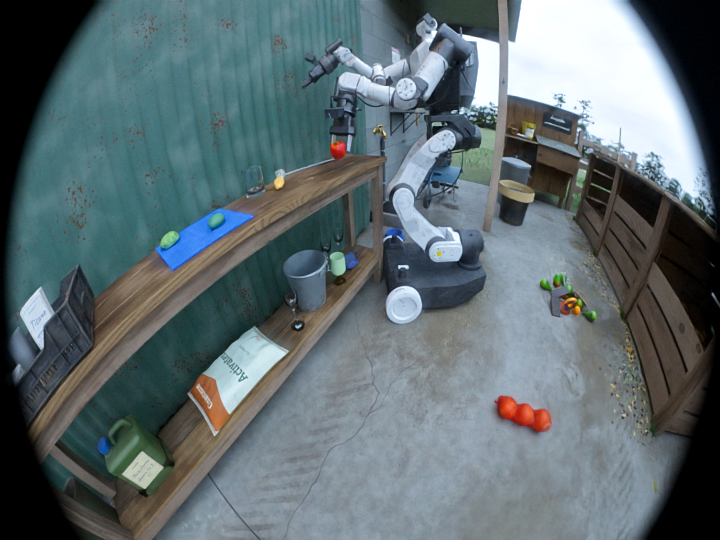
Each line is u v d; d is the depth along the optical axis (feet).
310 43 3.272
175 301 1.511
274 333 3.334
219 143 2.649
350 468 2.477
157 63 1.448
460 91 2.713
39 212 0.674
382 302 4.726
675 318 1.553
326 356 3.811
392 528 1.904
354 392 3.297
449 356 3.635
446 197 9.291
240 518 1.906
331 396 3.260
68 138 0.811
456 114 3.026
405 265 4.494
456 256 4.222
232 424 2.274
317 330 3.483
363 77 2.483
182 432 2.071
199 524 1.700
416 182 3.672
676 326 1.493
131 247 1.886
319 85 3.854
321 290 3.545
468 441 2.569
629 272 3.480
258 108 2.983
